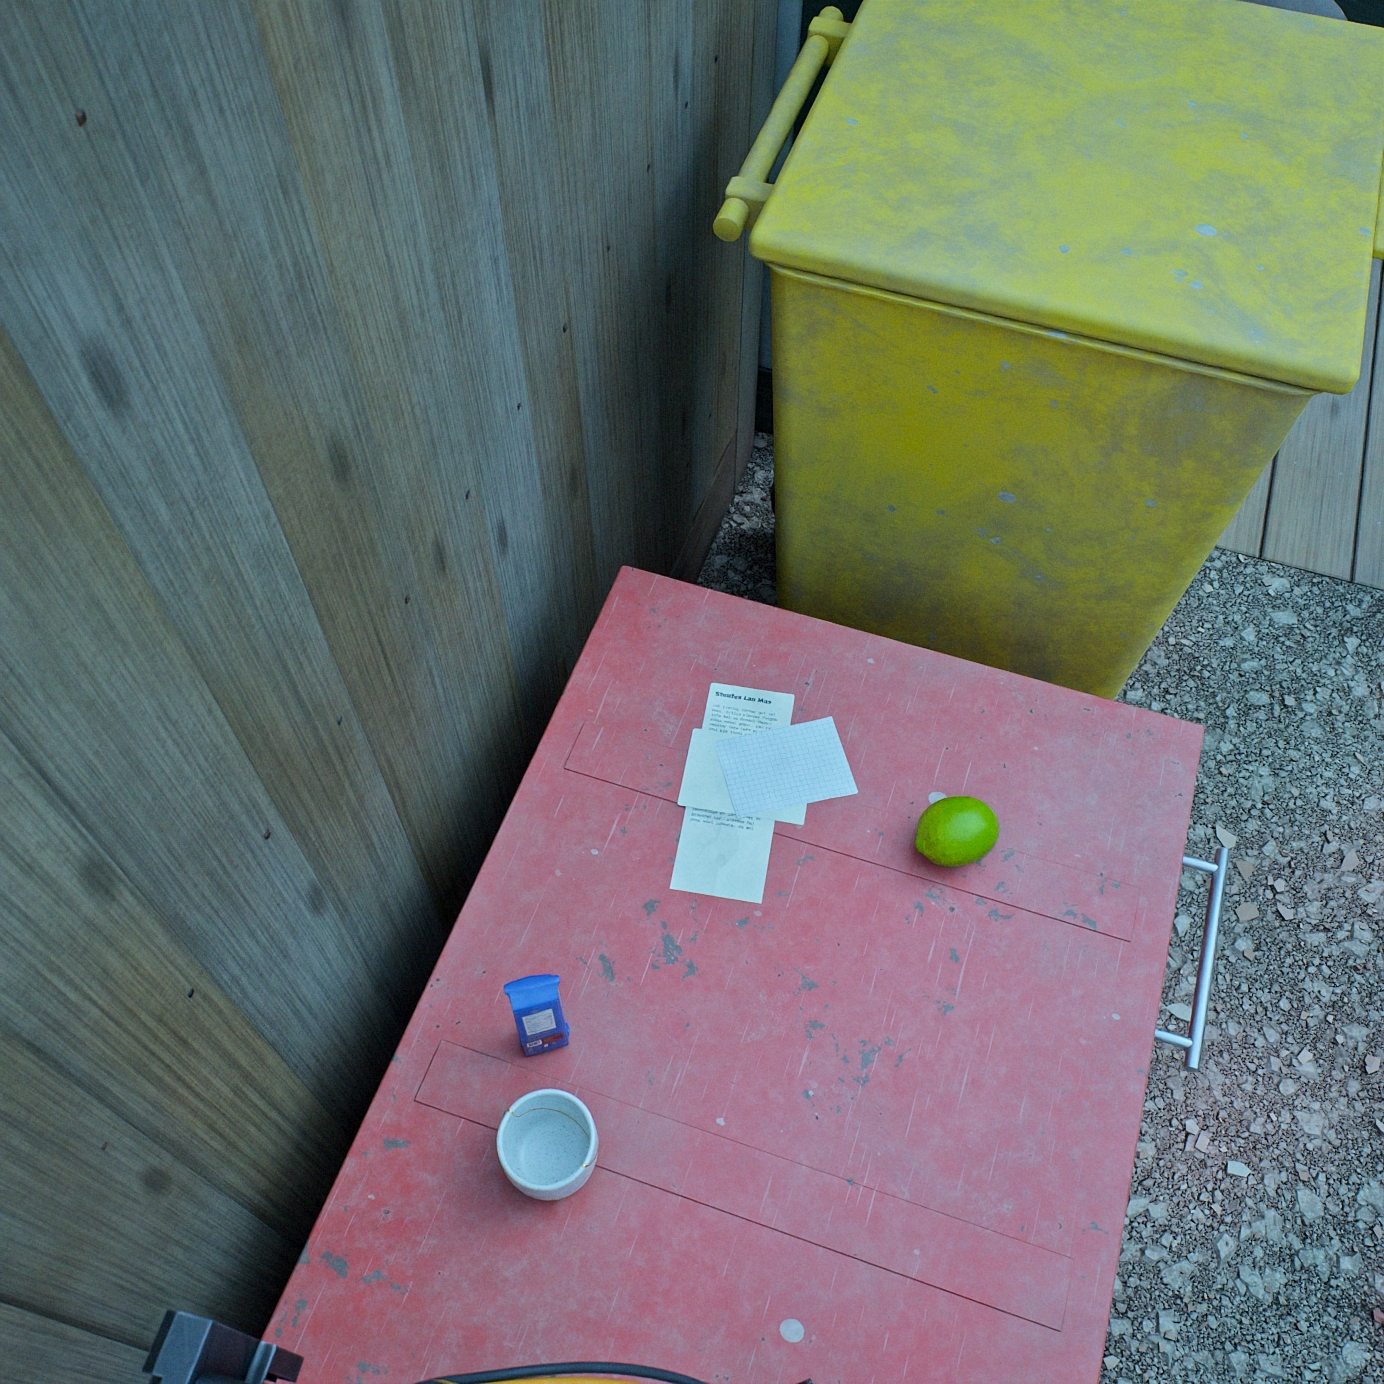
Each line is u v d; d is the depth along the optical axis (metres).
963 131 1.166
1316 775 1.875
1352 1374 1.474
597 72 1.068
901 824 1.132
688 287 1.514
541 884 1.102
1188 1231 1.552
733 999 1.051
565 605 1.412
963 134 1.164
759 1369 0.913
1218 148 1.156
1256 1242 1.546
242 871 0.867
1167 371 1.078
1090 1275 0.946
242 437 0.719
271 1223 1.098
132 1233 0.860
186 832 0.787
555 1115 0.989
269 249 0.699
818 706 1.195
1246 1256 1.538
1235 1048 1.667
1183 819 1.138
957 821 1.071
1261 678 1.961
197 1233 0.953
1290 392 1.043
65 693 0.642
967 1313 0.933
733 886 1.102
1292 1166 1.592
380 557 0.934
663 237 1.380
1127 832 1.131
